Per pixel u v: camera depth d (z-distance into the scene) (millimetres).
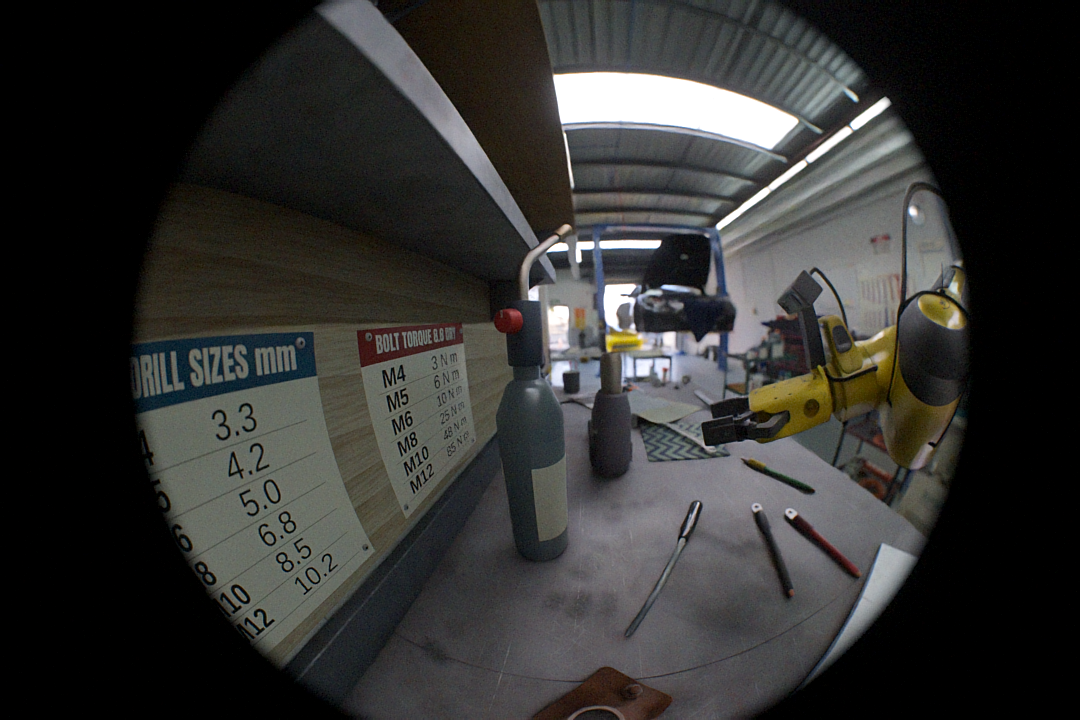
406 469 213
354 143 63
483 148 389
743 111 1594
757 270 4374
